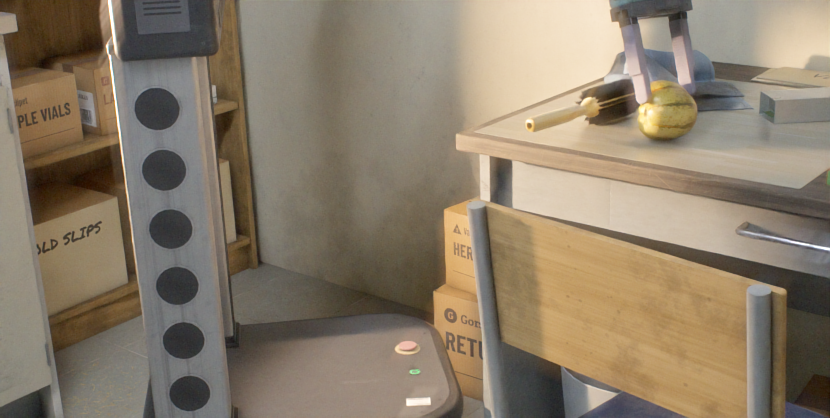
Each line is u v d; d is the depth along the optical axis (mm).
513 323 1343
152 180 1729
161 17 1630
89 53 2974
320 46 2952
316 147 3070
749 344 1071
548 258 1254
